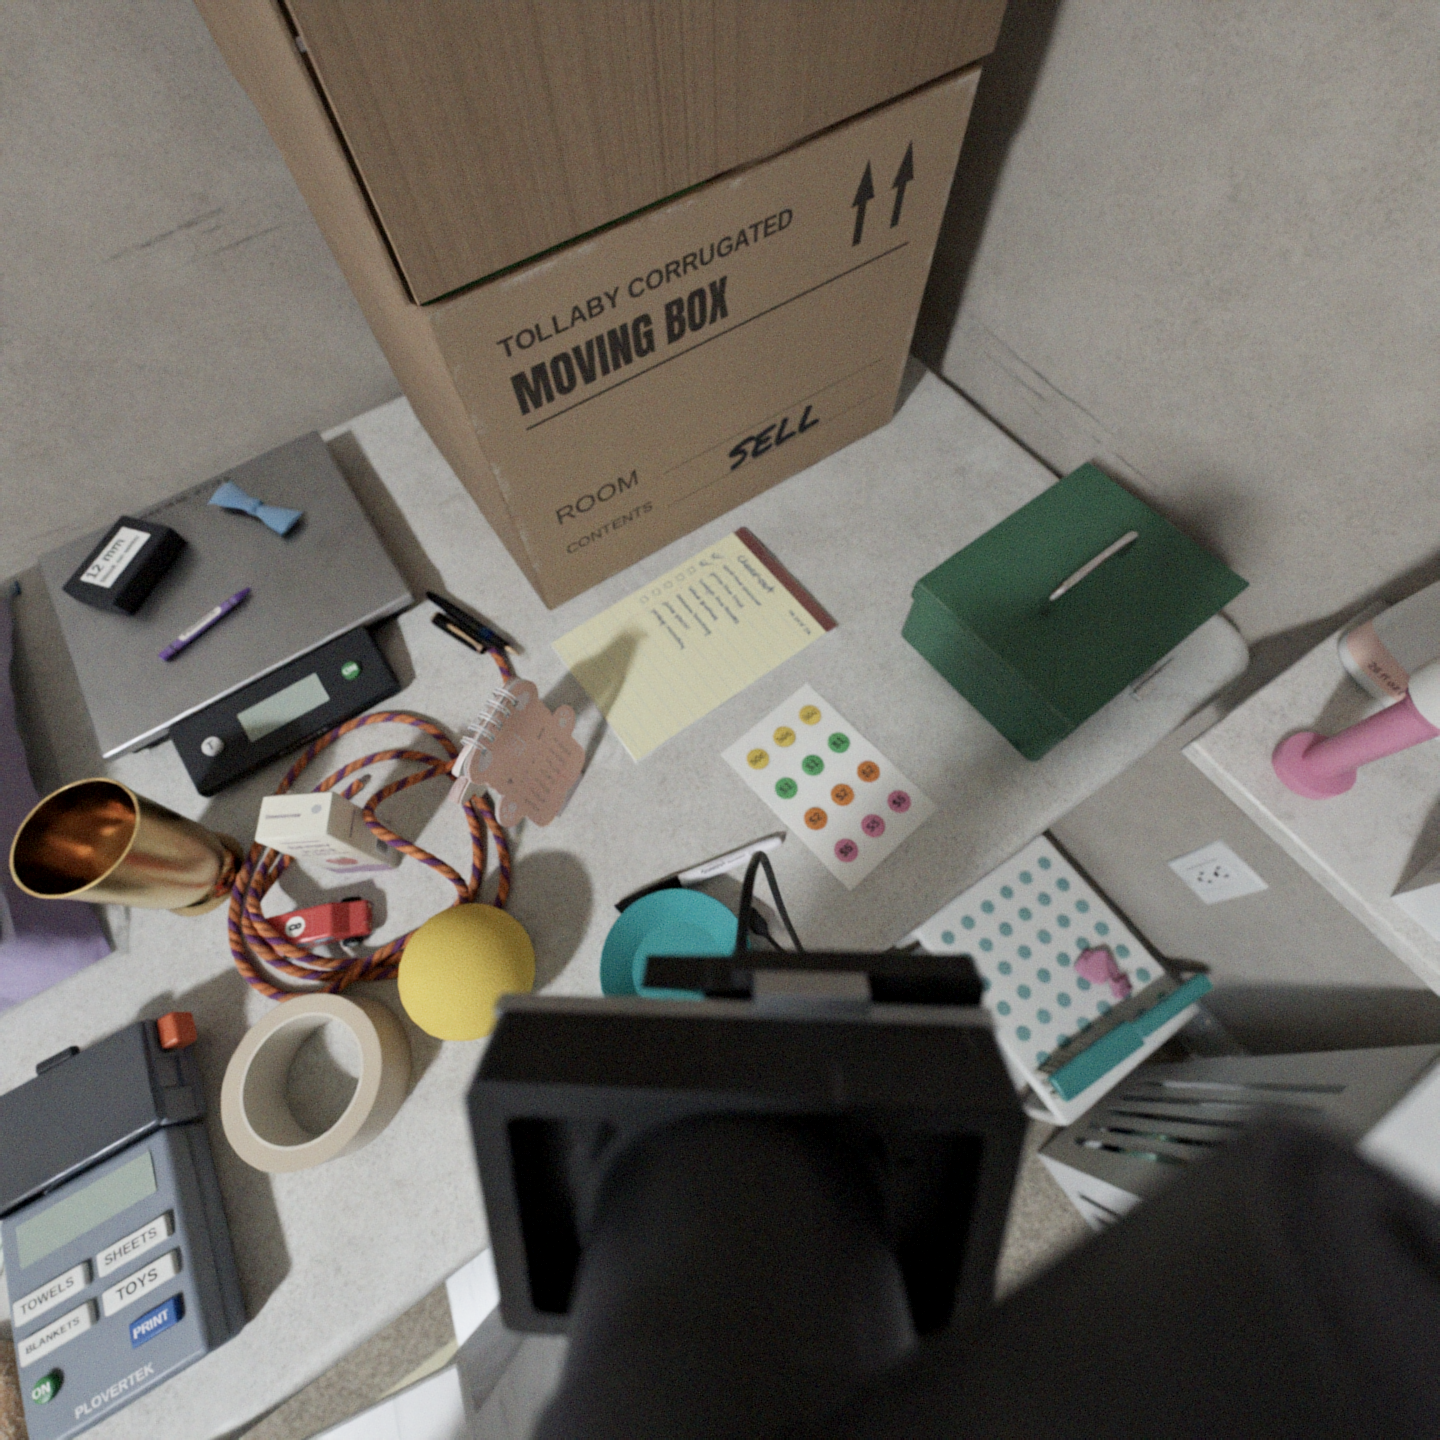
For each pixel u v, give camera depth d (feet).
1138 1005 3.325
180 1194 1.438
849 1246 0.352
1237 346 1.809
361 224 1.178
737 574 2.152
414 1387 1.305
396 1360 3.324
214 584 2.100
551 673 2.056
